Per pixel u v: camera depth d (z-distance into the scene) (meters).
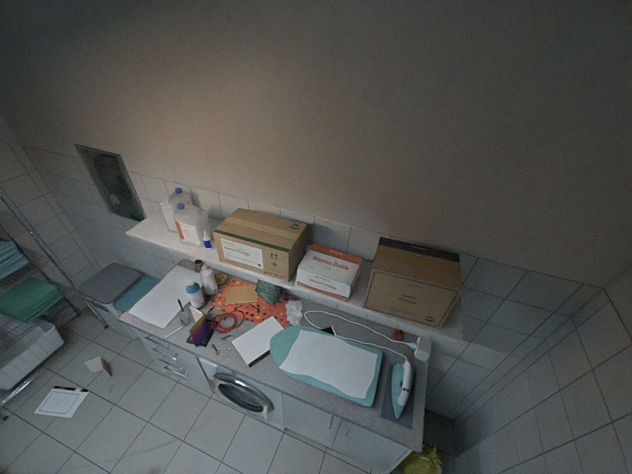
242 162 1.454
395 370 1.519
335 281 1.268
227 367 1.577
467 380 1.853
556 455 1.157
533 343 1.464
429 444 2.090
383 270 1.122
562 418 1.180
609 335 1.072
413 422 1.384
